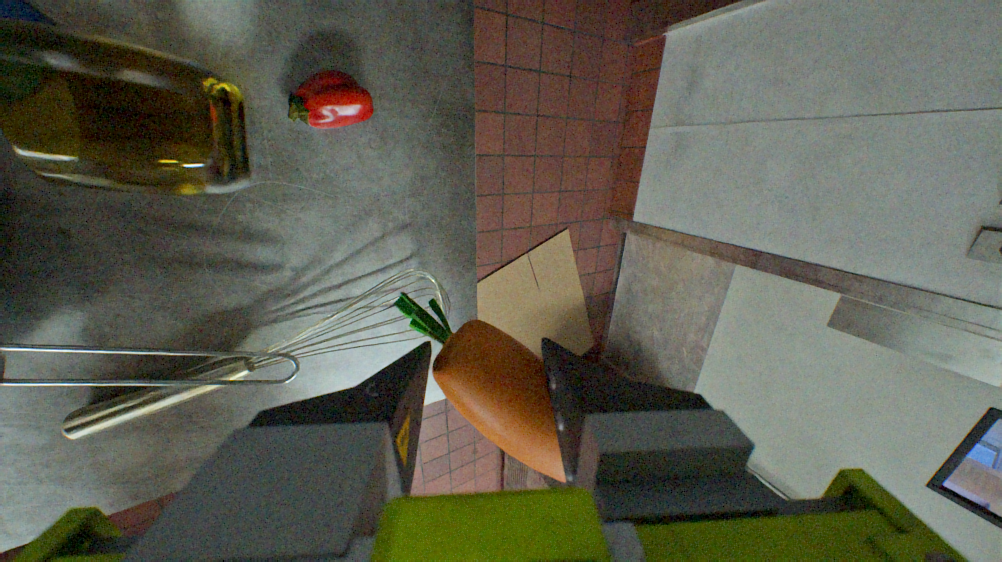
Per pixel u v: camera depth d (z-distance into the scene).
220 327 0.267
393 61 0.259
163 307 0.244
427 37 0.264
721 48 1.140
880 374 0.998
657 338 1.717
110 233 0.216
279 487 0.063
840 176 0.930
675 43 1.277
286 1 0.217
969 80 0.719
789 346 1.198
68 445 0.245
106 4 0.182
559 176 1.473
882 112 0.840
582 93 1.376
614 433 0.075
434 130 0.293
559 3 1.193
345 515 0.058
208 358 0.270
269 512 0.059
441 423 1.669
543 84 1.276
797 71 0.973
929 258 0.812
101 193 0.208
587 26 1.278
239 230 0.250
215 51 0.210
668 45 1.303
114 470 0.266
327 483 0.064
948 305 0.796
